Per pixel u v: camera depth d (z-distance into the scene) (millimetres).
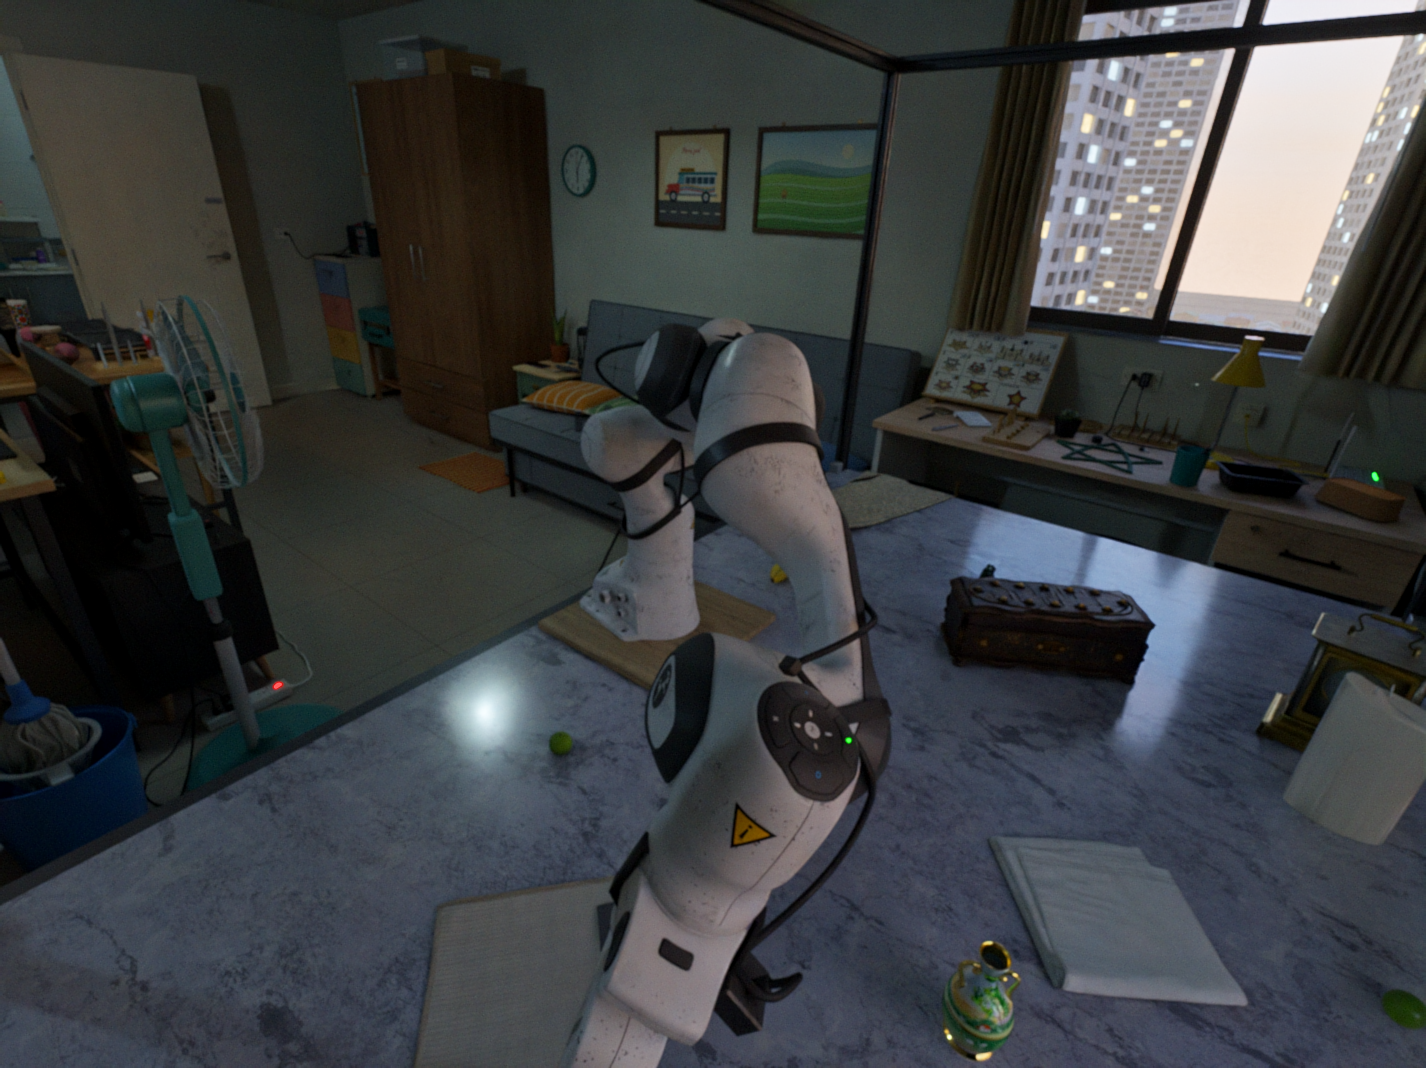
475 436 4186
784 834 373
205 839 796
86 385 1664
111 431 1699
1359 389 2094
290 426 4505
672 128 3310
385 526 3216
